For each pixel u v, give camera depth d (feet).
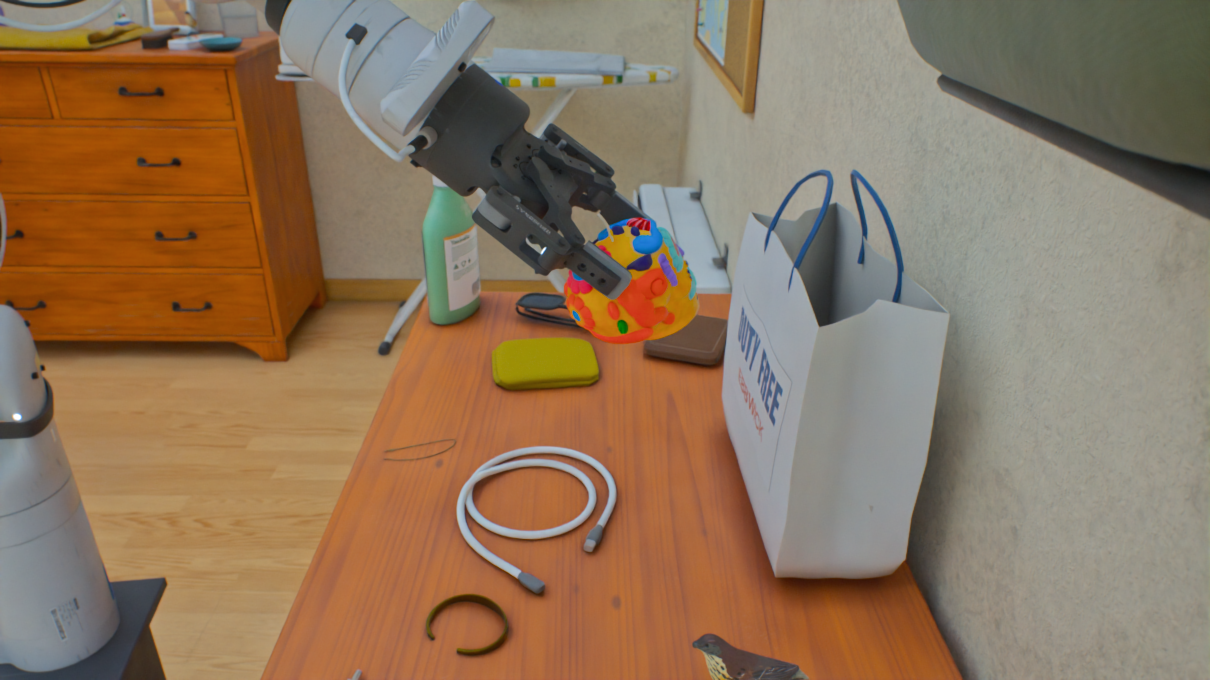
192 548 6.172
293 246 8.877
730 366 2.780
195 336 8.565
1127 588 1.501
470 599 2.206
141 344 9.005
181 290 8.326
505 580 2.285
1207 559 1.307
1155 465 1.428
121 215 7.968
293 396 8.099
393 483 2.662
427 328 3.643
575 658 2.051
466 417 3.012
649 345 3.415
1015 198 1.907
